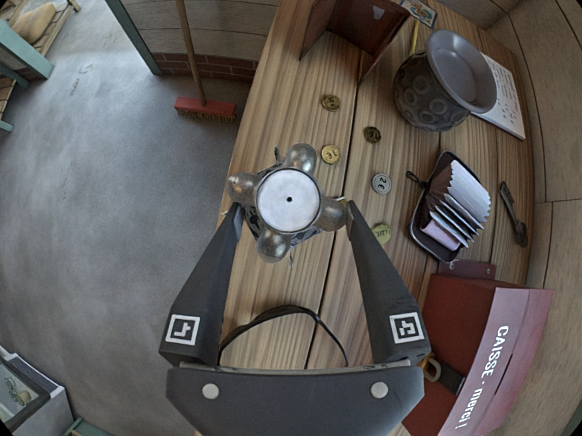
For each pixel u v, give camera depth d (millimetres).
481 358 187
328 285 299
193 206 1150
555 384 186
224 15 705
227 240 137
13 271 970
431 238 312
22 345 935
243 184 150
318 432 57
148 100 1140
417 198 317
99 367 1034
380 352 92
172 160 1146
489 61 341
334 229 161
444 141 327
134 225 1112
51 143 1053
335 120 309
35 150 1032
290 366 289
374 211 309
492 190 336
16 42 597
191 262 1138
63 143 1066
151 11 652
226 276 130
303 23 311
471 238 280
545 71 293
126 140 1120
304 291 295
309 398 66
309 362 292
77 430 835
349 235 158
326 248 300
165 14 680
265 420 60
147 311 1099
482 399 188
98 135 1100
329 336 296
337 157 303
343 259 302
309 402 65
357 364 299
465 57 225
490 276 325
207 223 1155
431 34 201
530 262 345
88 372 1018
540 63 302
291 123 302
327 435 56
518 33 346
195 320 94
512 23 356
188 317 95
